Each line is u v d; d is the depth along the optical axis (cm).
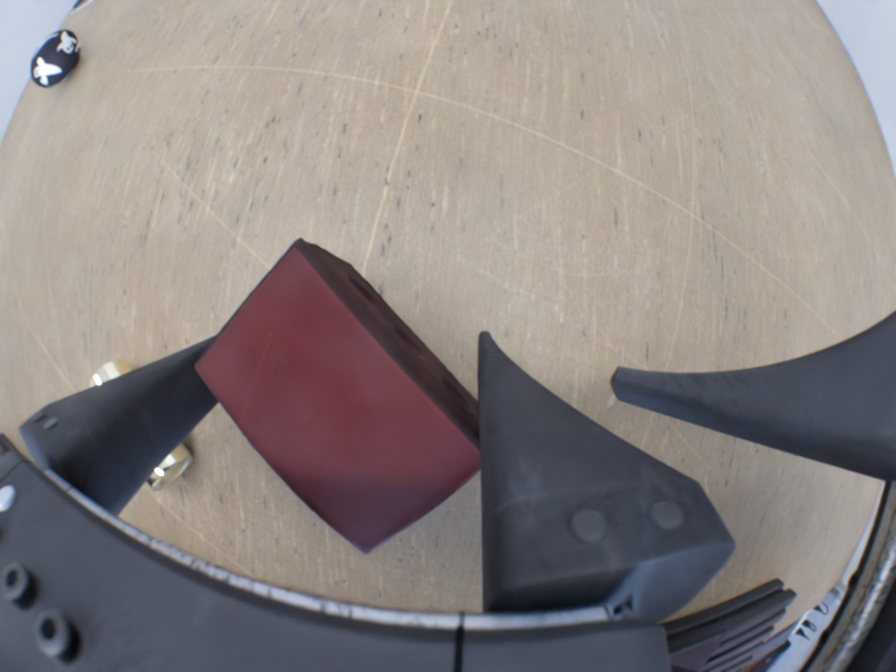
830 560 13.8
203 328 13.3
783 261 13.0
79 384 13.5
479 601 13.7
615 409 13.3
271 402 8.2
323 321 8.1
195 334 13.3
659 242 13.0
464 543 13.5
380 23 12.7
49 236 13.2
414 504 8.2
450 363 13.3
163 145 13.0
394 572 13.6
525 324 13.2
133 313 13.3
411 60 12.8
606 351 13.2
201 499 13.6
